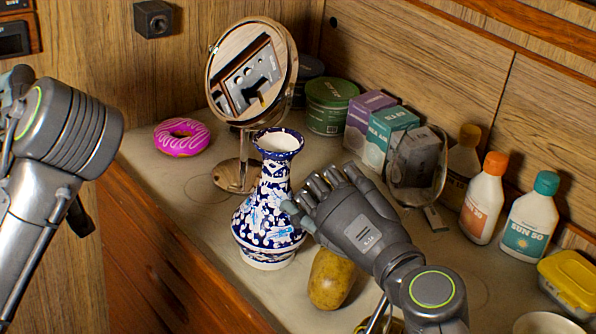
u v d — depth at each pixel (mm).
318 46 1389
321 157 1212
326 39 1369
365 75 1308
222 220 1035
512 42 1016
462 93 1129
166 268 1042
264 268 947
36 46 1019
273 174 878
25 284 555
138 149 1176
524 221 988
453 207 1108
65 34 1055
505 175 1122
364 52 1290
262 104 990
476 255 1024
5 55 983
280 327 864
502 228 1087
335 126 1256
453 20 1091
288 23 1357
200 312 985
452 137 1177
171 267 1030
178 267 964
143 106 1225
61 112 523
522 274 997
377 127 1147
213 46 1063
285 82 968
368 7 1244
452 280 697
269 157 853
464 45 1095
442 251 1024
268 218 902
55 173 542
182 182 1107
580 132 987
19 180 530
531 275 998
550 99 1010
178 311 1073
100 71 1130
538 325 890
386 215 791
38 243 539
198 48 1240
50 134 521
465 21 1073
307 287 930
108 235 1230
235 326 867
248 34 1025
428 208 1086
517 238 1008
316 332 863
